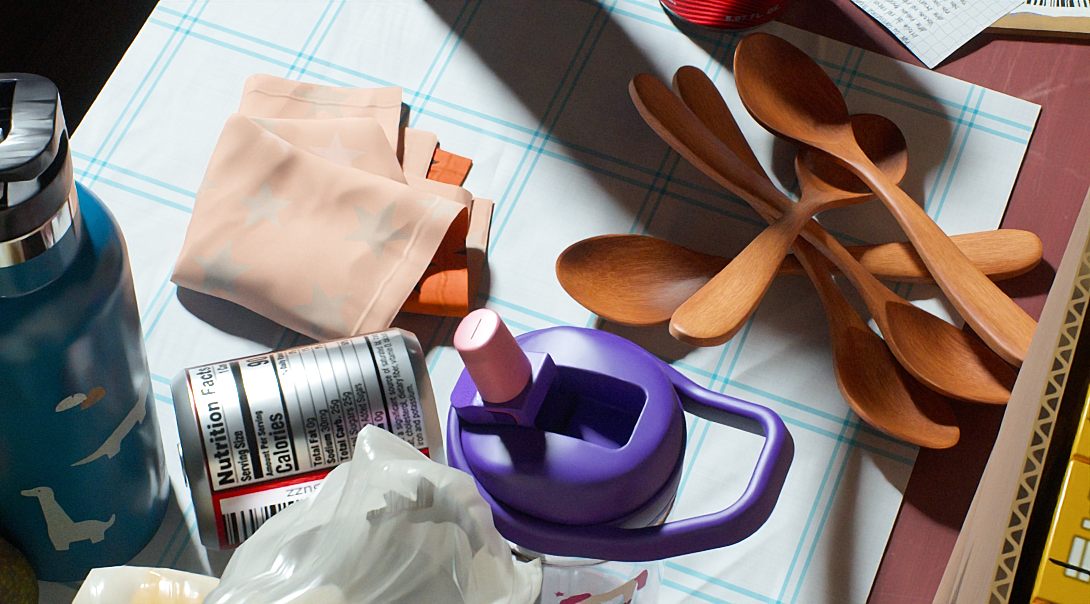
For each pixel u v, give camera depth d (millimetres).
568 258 937
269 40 1016
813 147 969
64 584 869
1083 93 1019
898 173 974
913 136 1001
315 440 835
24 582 833
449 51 1017
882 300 929
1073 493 464
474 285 948
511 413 737
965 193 985
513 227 966
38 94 699
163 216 963
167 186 971
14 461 795
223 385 841
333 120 977
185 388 841
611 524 734
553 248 961
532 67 1014
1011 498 471
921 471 911
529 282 952
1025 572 495
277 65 1009
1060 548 457
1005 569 457
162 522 885
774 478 726
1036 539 494
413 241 936
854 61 1023
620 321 926
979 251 960
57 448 791
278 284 922
